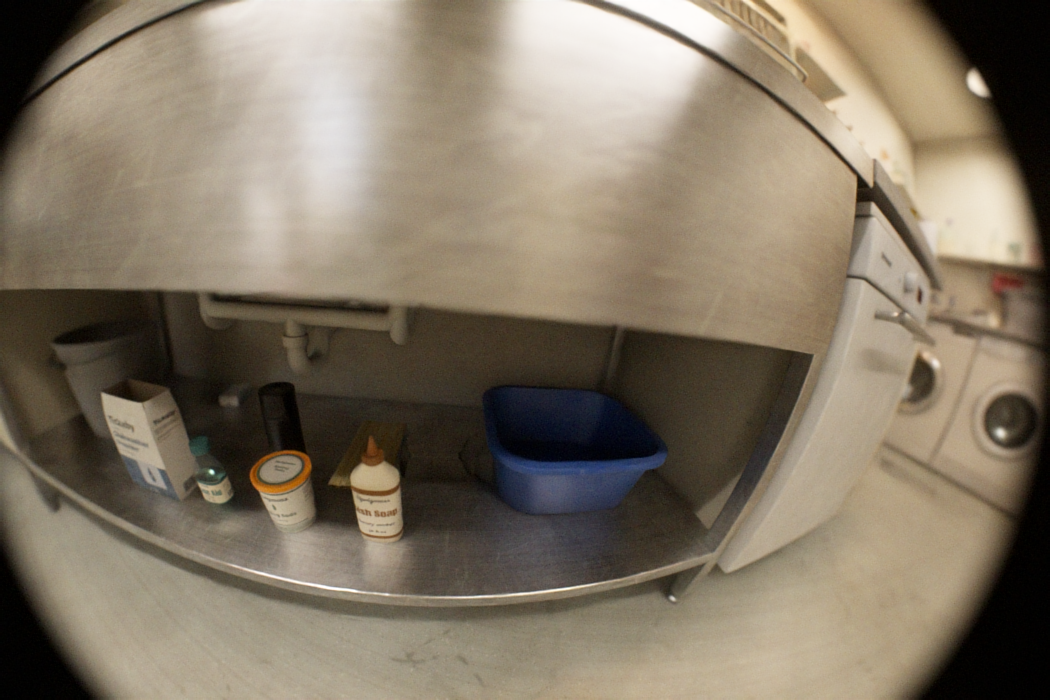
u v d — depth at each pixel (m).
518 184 0.164
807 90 0.152
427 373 0.841
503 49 0.135
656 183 0.174
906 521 0.454
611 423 0.652
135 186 0.112
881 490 0.658
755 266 0.205
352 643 0.320
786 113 0.164
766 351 0.401
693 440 0.551
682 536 0.423
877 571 0.342
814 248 0.210
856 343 0.275
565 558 0.383
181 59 0.090
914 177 0.907
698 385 0.558
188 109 0.107
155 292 0.590
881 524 0.492
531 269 0.181
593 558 0.384
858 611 0.271
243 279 0.154
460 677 0.303
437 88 0.139
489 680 0.303
